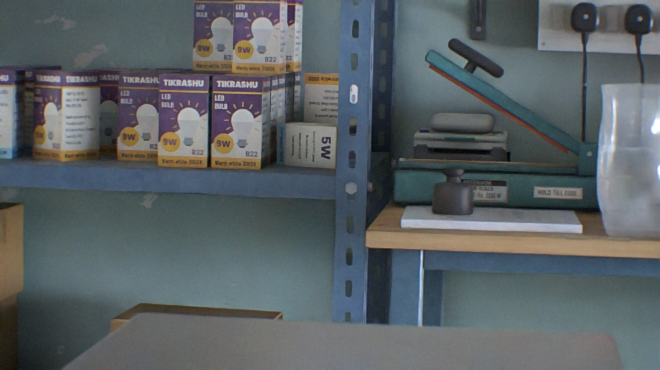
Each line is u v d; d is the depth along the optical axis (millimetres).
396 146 2341
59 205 2411
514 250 1712
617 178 1927
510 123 2317
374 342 574
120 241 2404
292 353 551
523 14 2301
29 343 2437
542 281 2331
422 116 2332
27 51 2397
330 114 2162
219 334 582
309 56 2345
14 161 2023
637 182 1920
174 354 543
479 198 1945
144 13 2369
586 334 597
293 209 2367
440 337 586
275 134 2100
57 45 2390
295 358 543
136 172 1974
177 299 2401
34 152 2077
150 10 2368
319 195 1949
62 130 2034
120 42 2378
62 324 2428
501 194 1941
